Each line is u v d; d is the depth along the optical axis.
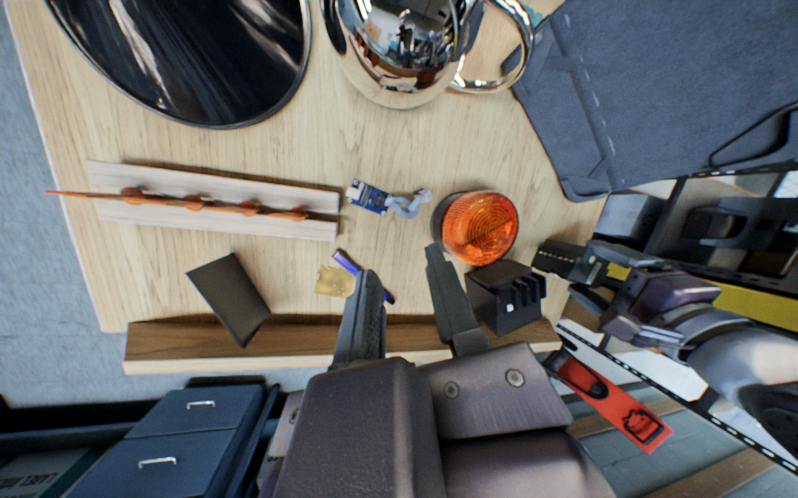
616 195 1.271
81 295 0.899
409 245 0.291
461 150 0.268
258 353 0.222
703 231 0.932
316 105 0.217
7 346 0.888
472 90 0.201
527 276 0.264
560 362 1.944
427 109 0.243
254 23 0.161
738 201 0.949
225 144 0.208
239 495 0.958
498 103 0.260
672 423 1.946
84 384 1.015
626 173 0.253
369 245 0.278
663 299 0.197
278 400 1.323
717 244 1.010
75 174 0.187
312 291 0.279
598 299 0.298
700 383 3.108
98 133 0.183
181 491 0.691
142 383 1.084
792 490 1.469
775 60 0.144
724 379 0.153
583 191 0.300
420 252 0.298
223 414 0.961
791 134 0.156
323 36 0.200
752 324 0.165
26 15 0.152
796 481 1.536
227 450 0.840
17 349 0.901
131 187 0.173
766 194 1.950
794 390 0.125
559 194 0.325
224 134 0.206
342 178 0.245
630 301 0.230
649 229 1.215
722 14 0.142
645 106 0.200
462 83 0.202
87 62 0.162
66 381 0.991
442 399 0.053
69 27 0.155
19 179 0.740
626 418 1.214
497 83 0.185
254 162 0.219
